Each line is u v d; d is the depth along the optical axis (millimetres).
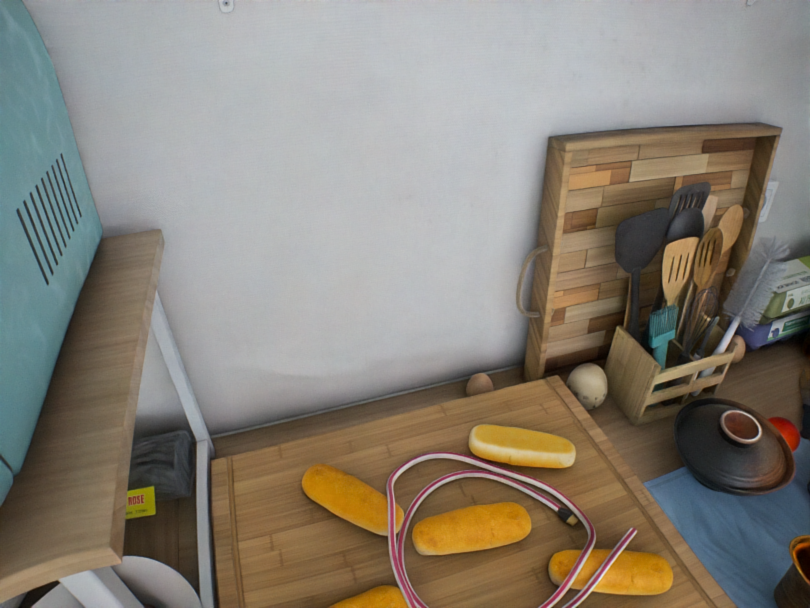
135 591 519
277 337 682
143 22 437
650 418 747
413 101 559
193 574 566
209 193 548
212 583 518
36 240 321
